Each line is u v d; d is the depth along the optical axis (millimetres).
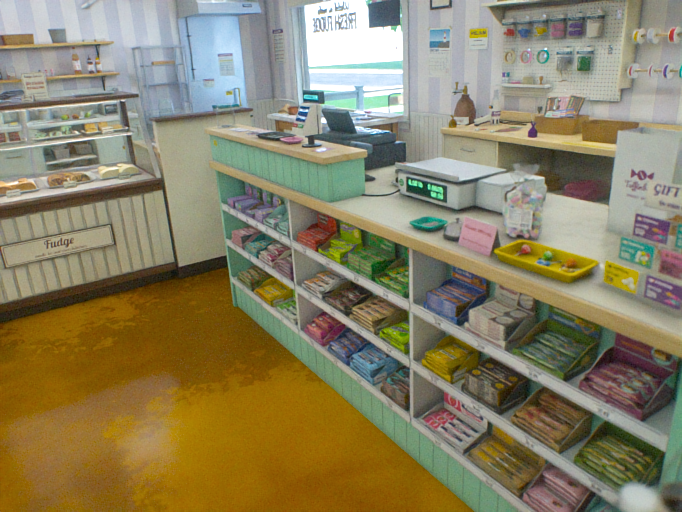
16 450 2217
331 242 2302
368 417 2288
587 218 1761
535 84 4030
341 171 2086
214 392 2541
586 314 1211
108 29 6296
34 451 2206
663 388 1219
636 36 3245
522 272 1379
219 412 2397
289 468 2052
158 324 3220
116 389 2602
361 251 2115
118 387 2617
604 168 3723
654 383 1245
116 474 2063
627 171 1546
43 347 3023
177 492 1964
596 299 1216
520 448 1711
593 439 1413
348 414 2340
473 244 1543
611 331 1374
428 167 2042
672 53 3211
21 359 2909
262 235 3060
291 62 7011
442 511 1826
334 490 1938
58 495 1973
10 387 2658
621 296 1224
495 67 4327
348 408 2379
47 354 2947
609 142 3175
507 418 1585
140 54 6558
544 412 1521
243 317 3252
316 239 2328
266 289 3030
